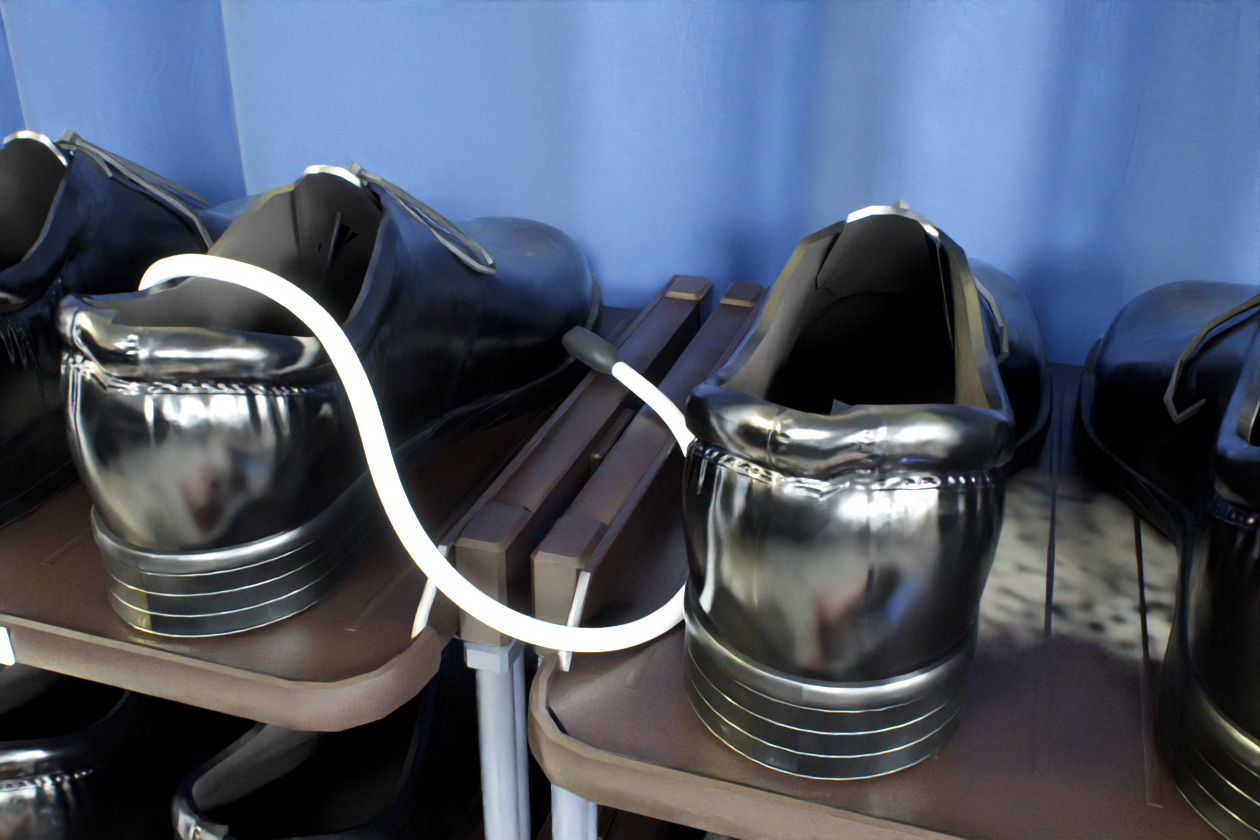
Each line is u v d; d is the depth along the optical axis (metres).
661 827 0.524
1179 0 0.532
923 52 0.527
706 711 0.333
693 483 0.311
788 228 0.647
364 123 0.636
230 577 0.362
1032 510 0.439
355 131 0.636
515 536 0.382
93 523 0.372
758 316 0.365
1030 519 0.434
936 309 0.550
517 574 0.389
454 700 0.510
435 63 0.634
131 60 0.693
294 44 0.614
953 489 0.286
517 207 0.646
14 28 0.661
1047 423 0.475
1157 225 0.568
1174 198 0.555
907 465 0.279
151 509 0.348
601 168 0.593
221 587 0.363
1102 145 0.583
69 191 0.443
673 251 0.626
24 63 0.668
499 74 0.623
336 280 0.487
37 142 0.458
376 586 0.394
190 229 0.504
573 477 0.429
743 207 0.644
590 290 0.563
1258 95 0.503
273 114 0.630
